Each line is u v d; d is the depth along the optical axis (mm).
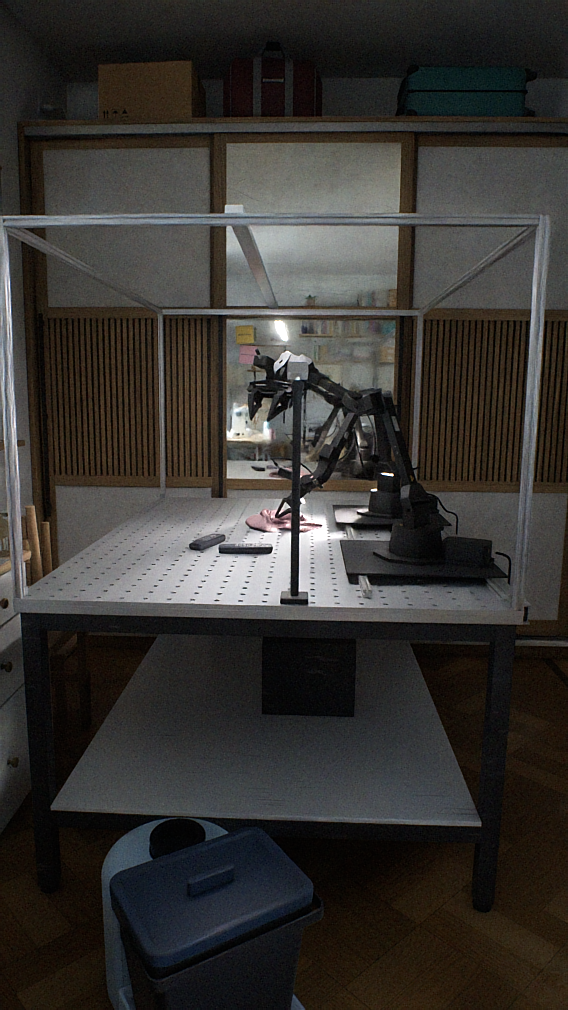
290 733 1931
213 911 1128
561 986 1359
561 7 2657
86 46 3017
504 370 2962
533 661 3088
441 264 2898
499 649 1458
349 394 1838
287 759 1791
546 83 3275
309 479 2281
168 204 2908
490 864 1543
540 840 1825
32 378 2990
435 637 1461
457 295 2916
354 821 1541
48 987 1348
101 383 3043
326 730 1950
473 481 3037
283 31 2886
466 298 2916
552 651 3117
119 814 1567
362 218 1323
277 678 2023
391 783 1682
